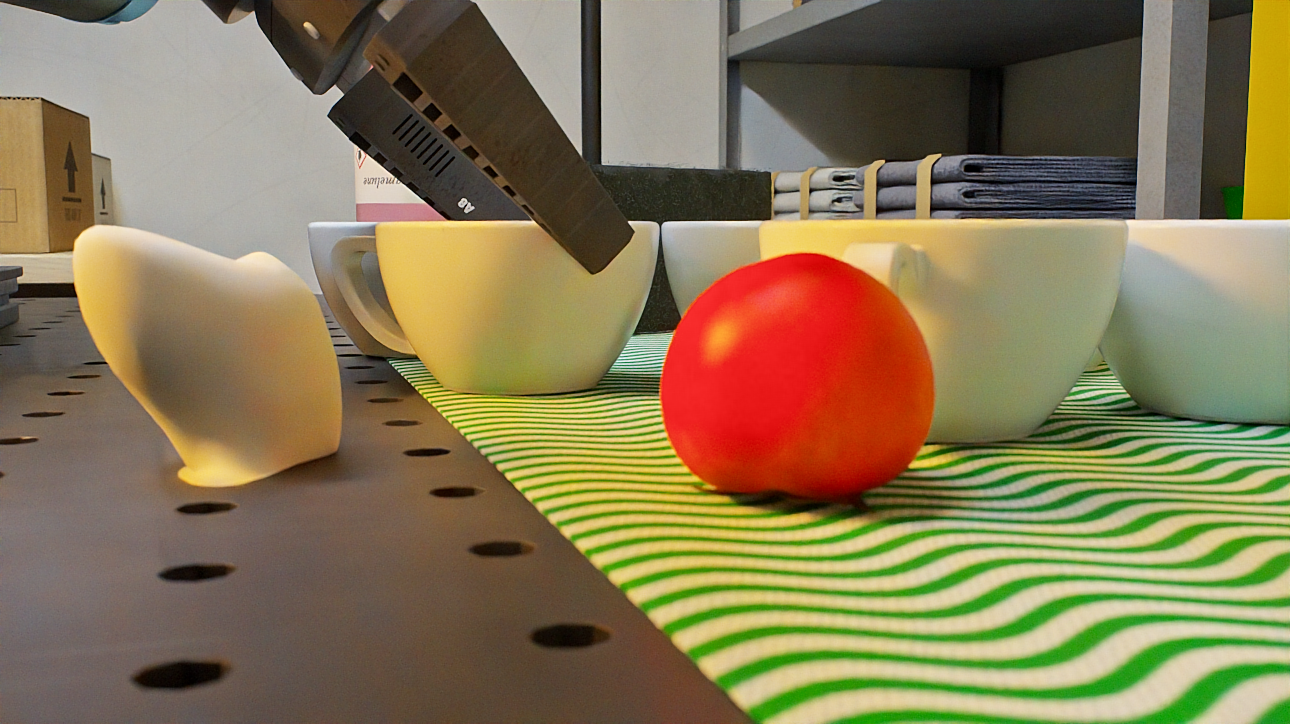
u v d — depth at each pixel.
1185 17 0.931
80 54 1.645
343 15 0.364
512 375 0.421
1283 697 0.155
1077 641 0.176
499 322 0.409
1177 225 0.351
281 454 0.302
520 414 0.387
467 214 0.494
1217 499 0.267
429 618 0.190
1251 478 0.289
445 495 0.284
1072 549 0.226
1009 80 1.962
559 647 0.188
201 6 1.680
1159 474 0.294
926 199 1.359
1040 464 0.306
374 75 0.480
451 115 0.365
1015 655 0.170
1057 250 0.309
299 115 1.728
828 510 0.257
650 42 1.854
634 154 1.864
